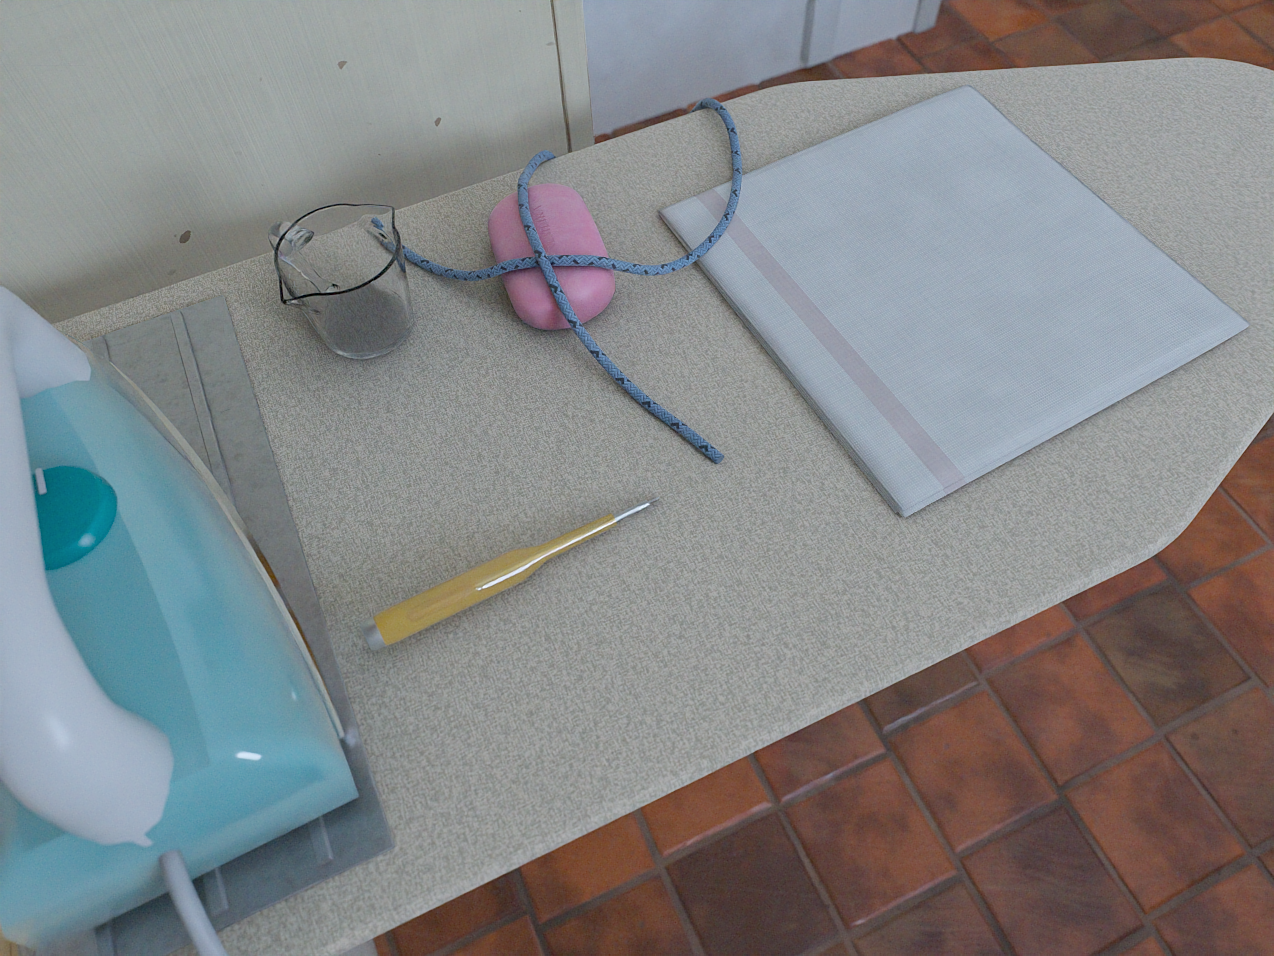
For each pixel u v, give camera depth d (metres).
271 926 0.354
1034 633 1.330
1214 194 0.540
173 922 0.354
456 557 0.432
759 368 0.483
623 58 1.781
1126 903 1.150
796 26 1.898
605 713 0.393
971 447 0.449
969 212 0.531
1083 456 0.452
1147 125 0.571
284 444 0.466
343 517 0.444
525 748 0.386
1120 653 1.313
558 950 1.140
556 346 0.494
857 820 1.208
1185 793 1.215
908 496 0.437
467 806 0.375
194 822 0.310
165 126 0.529
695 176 0.557
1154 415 0.463
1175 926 1.136
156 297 0.518
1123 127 0.570
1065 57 1.980
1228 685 1.285
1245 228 0.525
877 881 1.170
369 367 0.490
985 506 0.439
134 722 0.291
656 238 0.532
